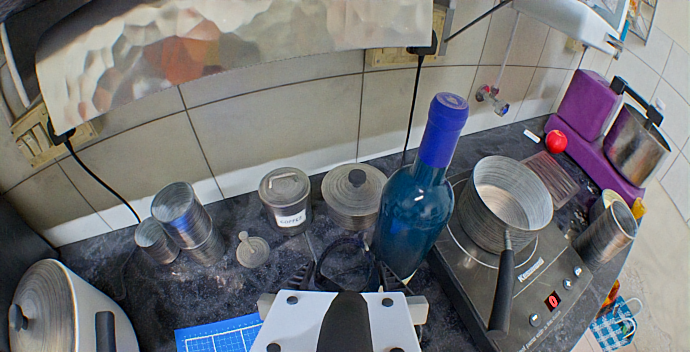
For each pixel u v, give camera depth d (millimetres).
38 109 171
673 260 458
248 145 435
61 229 331
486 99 561
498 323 197
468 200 370
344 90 435
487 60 506
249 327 328
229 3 116
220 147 413
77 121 104
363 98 463
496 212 414
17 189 210
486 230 339
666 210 541
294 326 100
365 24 154
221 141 406
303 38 146
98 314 190
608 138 508
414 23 165
